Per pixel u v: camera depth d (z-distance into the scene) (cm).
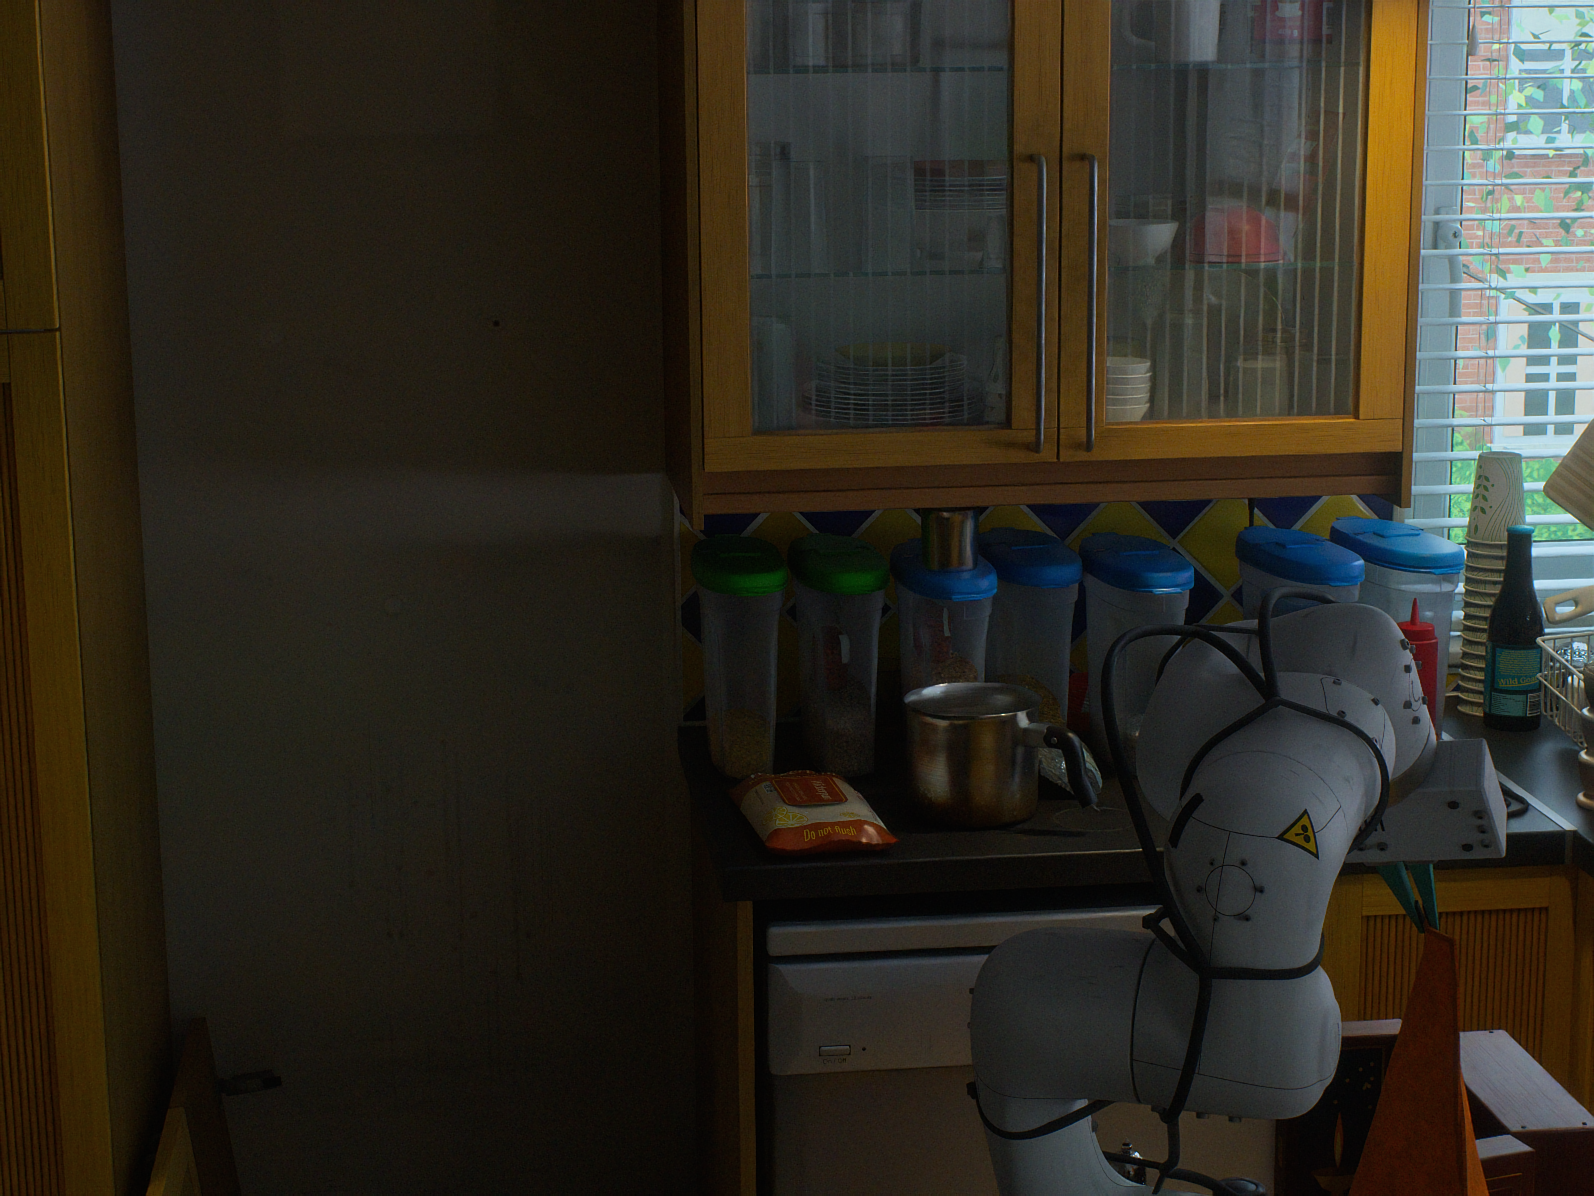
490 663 355.8
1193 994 127.4
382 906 360.7
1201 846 125.8
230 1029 361.7
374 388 347.0
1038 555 334.2
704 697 359.2
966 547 324.6
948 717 310.0
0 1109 298.0
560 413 350.3
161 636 350.3
